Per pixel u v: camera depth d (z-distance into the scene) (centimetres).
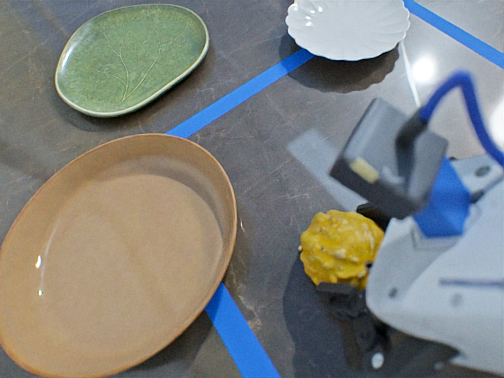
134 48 44.3
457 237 15.1
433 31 43.6
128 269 29.0
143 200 32.4
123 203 32.4
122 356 24.6
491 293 12.2
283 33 45.3
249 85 40.5
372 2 45.0
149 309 27.1
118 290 28.1
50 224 31.0
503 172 15.9
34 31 49.1
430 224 15.4
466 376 24.1
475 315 12.3
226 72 42.0
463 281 13.4
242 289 28.1
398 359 15.6
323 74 40.7
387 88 38.9
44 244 30.2
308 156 34.7
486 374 24.1
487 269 12.9
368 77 40.0
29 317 26.4
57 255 30.1
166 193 32.7
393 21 42.5
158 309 27.1
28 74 44.2
